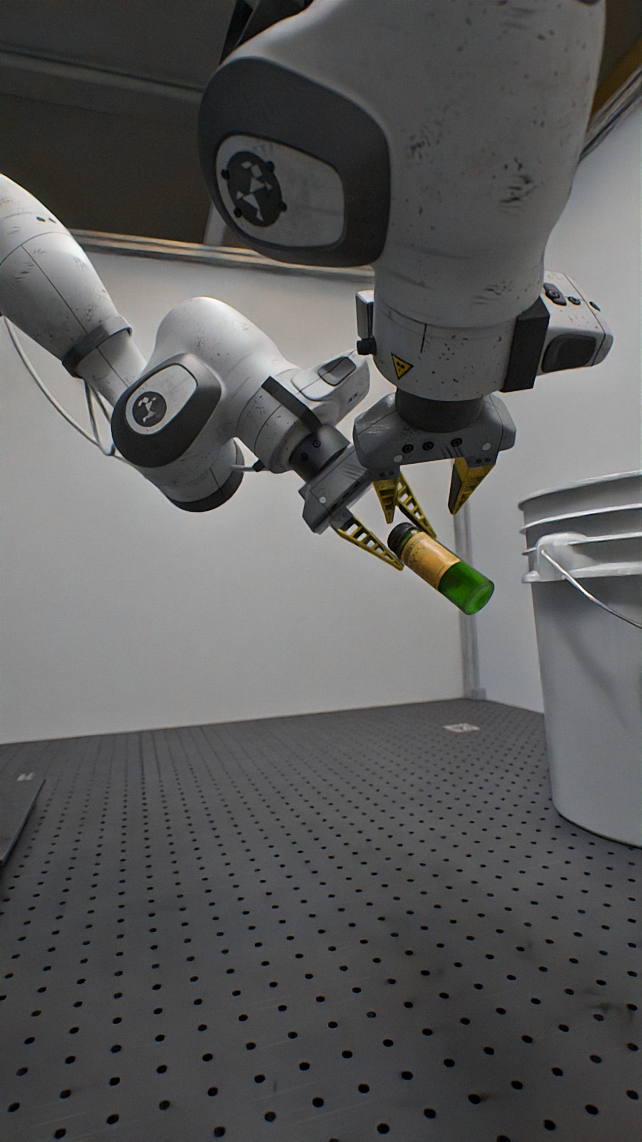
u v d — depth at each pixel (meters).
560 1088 0.303
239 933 0.463
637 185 0.972
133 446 0.526
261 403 0.519
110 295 1.305
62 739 1.219
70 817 0.747
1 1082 0.324
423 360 0.313
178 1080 0.320
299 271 1.422
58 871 0.590
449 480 1.524
